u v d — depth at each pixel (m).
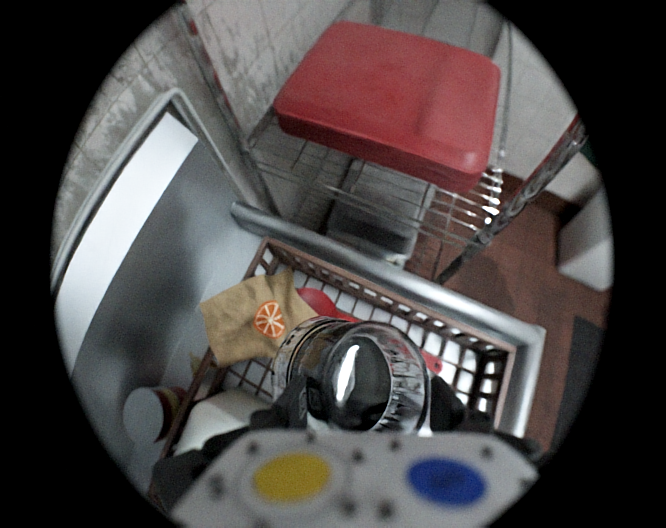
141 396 0.406
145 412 0.397
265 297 0.461
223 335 0.430
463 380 0.469
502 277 1.387
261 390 0.480
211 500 0.052
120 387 0.402
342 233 0.905
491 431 0.087
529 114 1.092
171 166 0.383
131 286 0.375
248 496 0.053
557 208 1.446
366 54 0.519
